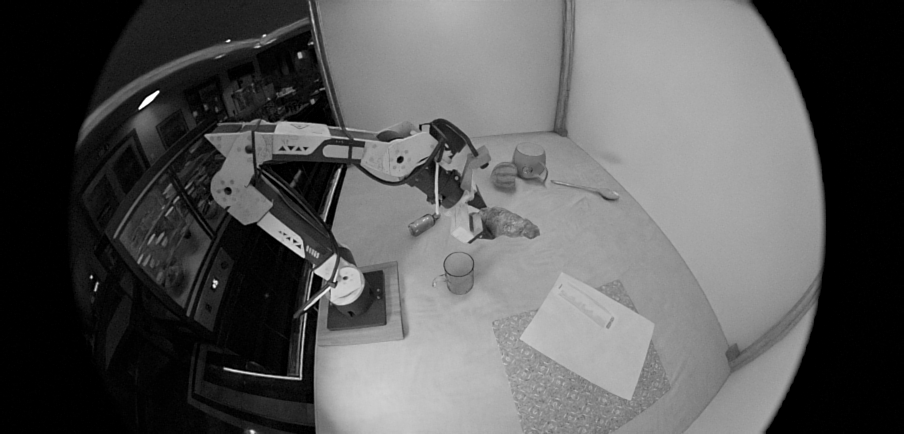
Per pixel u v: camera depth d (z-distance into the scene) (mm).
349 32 652
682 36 255
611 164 805
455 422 340
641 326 402
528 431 306
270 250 1178
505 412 344
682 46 277
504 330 461
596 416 295
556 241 618
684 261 495
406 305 527
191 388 773
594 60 684
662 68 397
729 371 202
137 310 539
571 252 586
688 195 455
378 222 729
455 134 363
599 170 849
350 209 788
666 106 448
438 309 514
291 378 1051
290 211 318
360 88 831
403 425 338
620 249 570
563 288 514
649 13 316
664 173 541
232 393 882
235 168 204
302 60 5065
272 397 938
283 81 5314
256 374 1029
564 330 440
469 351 441
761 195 176
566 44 760
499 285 544
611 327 420
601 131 810
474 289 543
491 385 386
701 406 194
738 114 192
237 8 1193
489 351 437
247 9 1417
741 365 163
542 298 506
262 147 214
